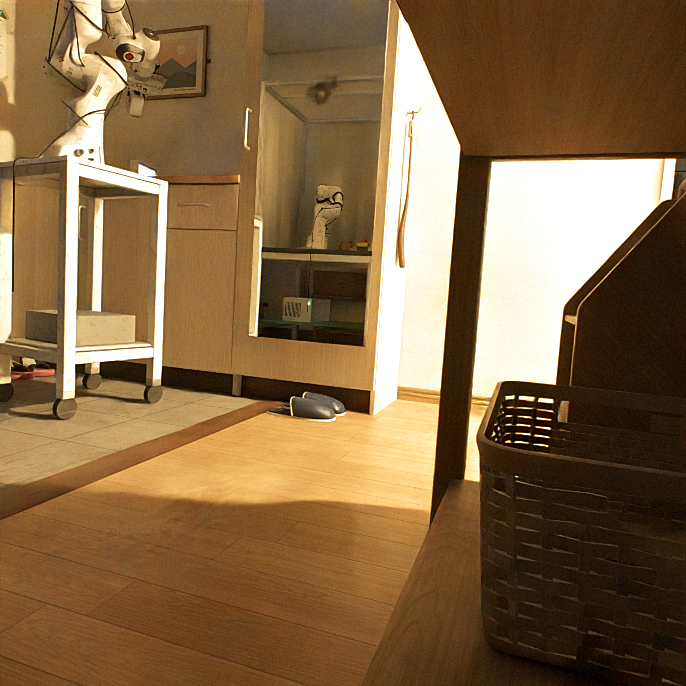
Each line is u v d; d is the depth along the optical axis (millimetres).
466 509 642
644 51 396
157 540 947
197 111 2629
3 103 2510
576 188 2106
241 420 1826
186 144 2661
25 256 2520
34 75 2648
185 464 1354
